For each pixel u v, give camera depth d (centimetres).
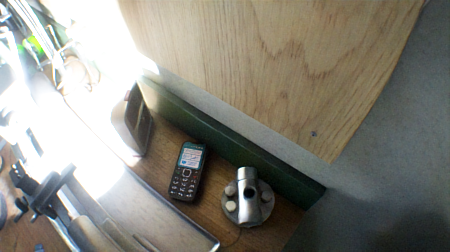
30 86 49.2
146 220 45.7
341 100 22.7
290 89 26.3
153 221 45.6
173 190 47.9
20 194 46.2
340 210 42.1
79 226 26.4
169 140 56.0
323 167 36.3
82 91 64.5
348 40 17.8
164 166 52.6
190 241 43.7
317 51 20.7
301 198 44.1
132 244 30.8
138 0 30.8
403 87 18.9
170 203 46.1
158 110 57.7
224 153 51.1
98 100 62.5
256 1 20.7
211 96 42.1
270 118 32.3
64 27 68.2
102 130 57.3
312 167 38.2
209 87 36.1
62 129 56.9
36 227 42.2
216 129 45.8
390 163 26.3
